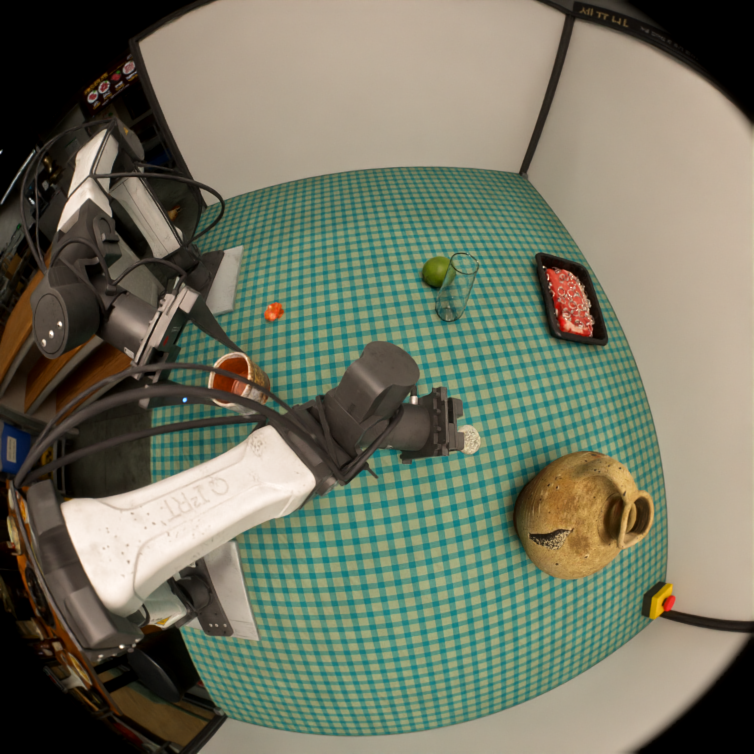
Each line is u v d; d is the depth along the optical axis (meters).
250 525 0.177
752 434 0.155
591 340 0.469
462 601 0.355
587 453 0.310
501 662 0.299
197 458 0.432
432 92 0.475
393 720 0.249
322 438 0.243
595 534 0.233
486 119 0.553
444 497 0.418
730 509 0.178
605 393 0.475
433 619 0.344
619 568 0.345
